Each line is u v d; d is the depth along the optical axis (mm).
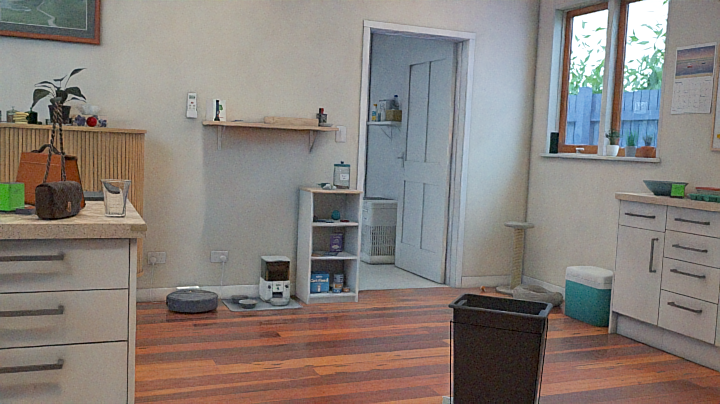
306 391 3109
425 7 5239
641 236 4116
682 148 4283
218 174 4764
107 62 4426
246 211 4863
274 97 4862
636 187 4634
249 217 4875
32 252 1706
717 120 4036
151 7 4495
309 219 4751
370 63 7499
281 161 4925
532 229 5691
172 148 4630
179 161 4655
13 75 4230
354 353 3707
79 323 1763
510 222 5485
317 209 5036
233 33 4711
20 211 1819
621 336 4301
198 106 4669
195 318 4279
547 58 5529
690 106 4226
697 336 3737
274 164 4908
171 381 3160
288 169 4950
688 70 4244
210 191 4754
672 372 3622
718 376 3589
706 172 4118
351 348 3795
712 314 3650
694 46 4205
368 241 6507
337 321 4359
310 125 4725
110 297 1786
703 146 4139
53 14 4267
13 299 1700
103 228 1745
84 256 1753
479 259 5637
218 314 4401
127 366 1840
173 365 3382
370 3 5068
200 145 4698
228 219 4820
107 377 1802
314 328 4171
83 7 4327
